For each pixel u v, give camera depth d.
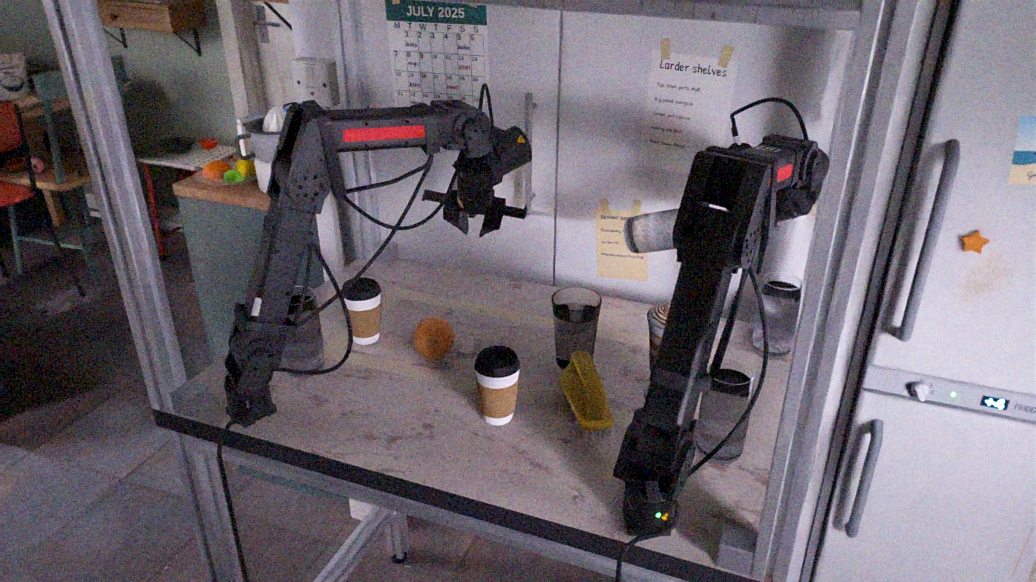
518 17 1.424
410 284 1.545
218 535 1.301
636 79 1.399
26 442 2.436
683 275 0.909
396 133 1.090
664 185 1.467
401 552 2.001
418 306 1.467
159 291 1.100
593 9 0.690
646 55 1.374
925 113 1.280
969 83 1.179
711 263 0.887
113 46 3.513
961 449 1.438
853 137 0.660
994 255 1.272
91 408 2.591
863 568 1.627
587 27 1.389
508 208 1.284
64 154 3.462
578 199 1.541
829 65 1.281
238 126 2.021
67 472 2.317
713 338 0.929
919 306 1.311
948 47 1.174
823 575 1.670
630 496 0.947
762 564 0.892
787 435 0.807
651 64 1.378
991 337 1.331
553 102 1.471
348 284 1.124
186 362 2.839
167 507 2.194
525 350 1.335
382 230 1.739
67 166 3.325
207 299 2.041
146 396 2.653
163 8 3.090
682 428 0.916
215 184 1.863
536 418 1.168
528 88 1.476
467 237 1.670
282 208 1.046
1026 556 1.487
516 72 1.470
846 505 1.574
